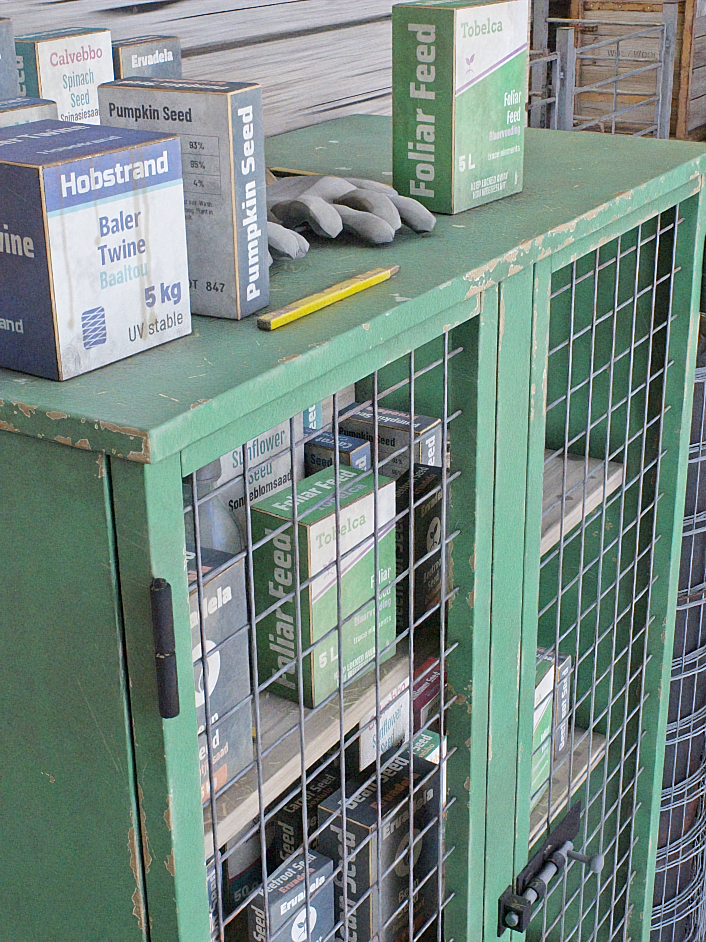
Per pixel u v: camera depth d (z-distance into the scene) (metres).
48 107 0.940
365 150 1.450
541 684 1.559
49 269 0.790
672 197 1.383
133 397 0.792
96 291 0.821
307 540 1.095
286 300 0.962
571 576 1.697
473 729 1.213
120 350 0.847
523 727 1.313
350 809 1.332
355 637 1.175
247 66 1.500
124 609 0.809
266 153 1.442
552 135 1.514
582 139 1.490
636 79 9.555
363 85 1.698
